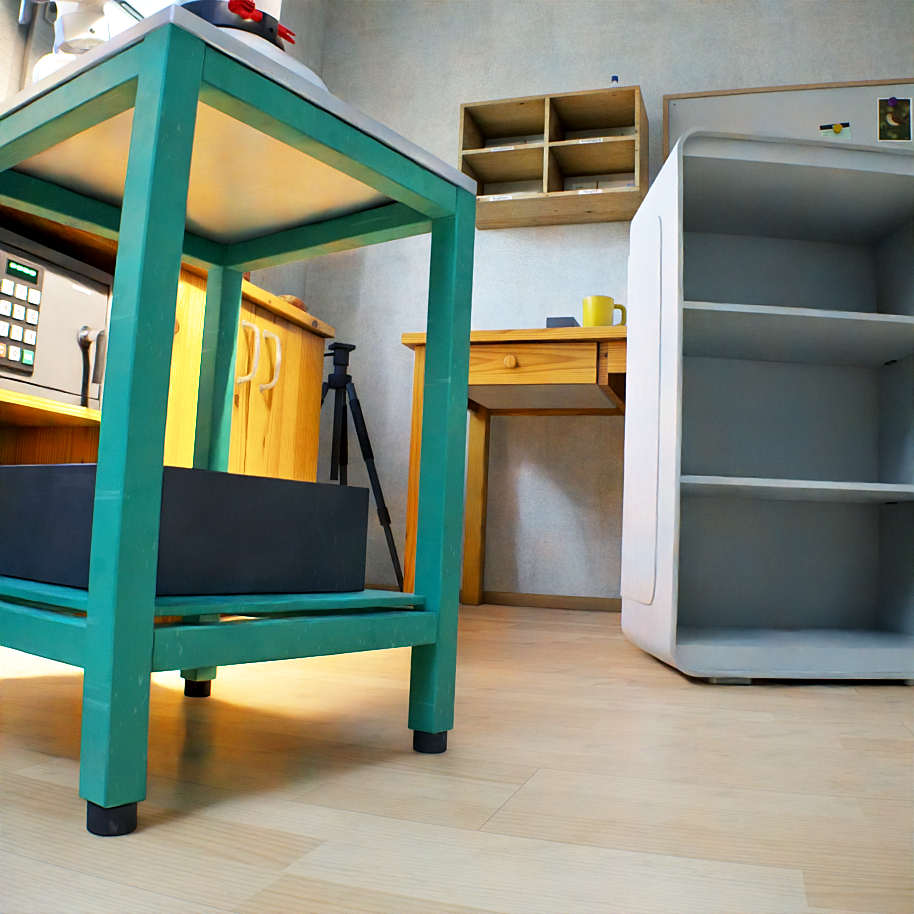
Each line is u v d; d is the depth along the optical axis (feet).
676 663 4.233
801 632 5.100
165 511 2.180
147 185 1.899
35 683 3.399
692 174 4.798
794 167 4.607
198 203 3.099
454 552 2.790
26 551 2.411
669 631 4.262
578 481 9.081
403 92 10.244
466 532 9.074
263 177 2.851
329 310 10.220
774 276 5.674
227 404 3.528
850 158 4.572
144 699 1.851
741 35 9.038
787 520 5.512
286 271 9.925
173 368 5.565
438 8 10.231
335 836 1.892
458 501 2.814
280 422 6.873
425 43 10.229
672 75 9.233
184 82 1.968
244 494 2.392
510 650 5.395
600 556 8.924
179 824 1.895
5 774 2.142
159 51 1.944
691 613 5.447
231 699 3.389
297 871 1.671
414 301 9.890
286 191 2.967
